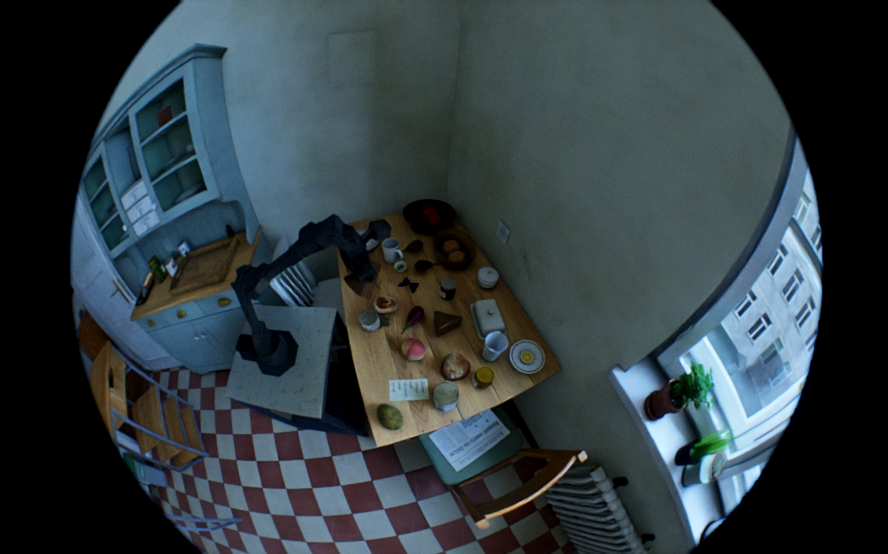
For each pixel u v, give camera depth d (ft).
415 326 2.965
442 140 4.181
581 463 2.330
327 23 1.852
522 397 3.843
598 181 1.735
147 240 2.067
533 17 1.428
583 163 1.825
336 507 2.459
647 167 1.236
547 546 1.874
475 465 2.432
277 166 3.192
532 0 1.268
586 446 2.264
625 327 1.746
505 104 2.519
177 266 2.490
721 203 0.724
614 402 1.871
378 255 3.848
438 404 2.034
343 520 2.268
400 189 4.604
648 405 1.390
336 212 4.356
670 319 1.275
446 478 2.287
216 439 2.569
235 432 2.934
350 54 2.427
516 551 1.902
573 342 2.471
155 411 1.323
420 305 3.205
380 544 1.994
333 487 2.780
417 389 2.378
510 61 2.096
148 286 1.921
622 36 0.816
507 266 3.548
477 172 3.674
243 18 0.994
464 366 2.442
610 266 1.838
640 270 1.530
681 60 0.517
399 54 2.715
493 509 1.259
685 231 1.067
